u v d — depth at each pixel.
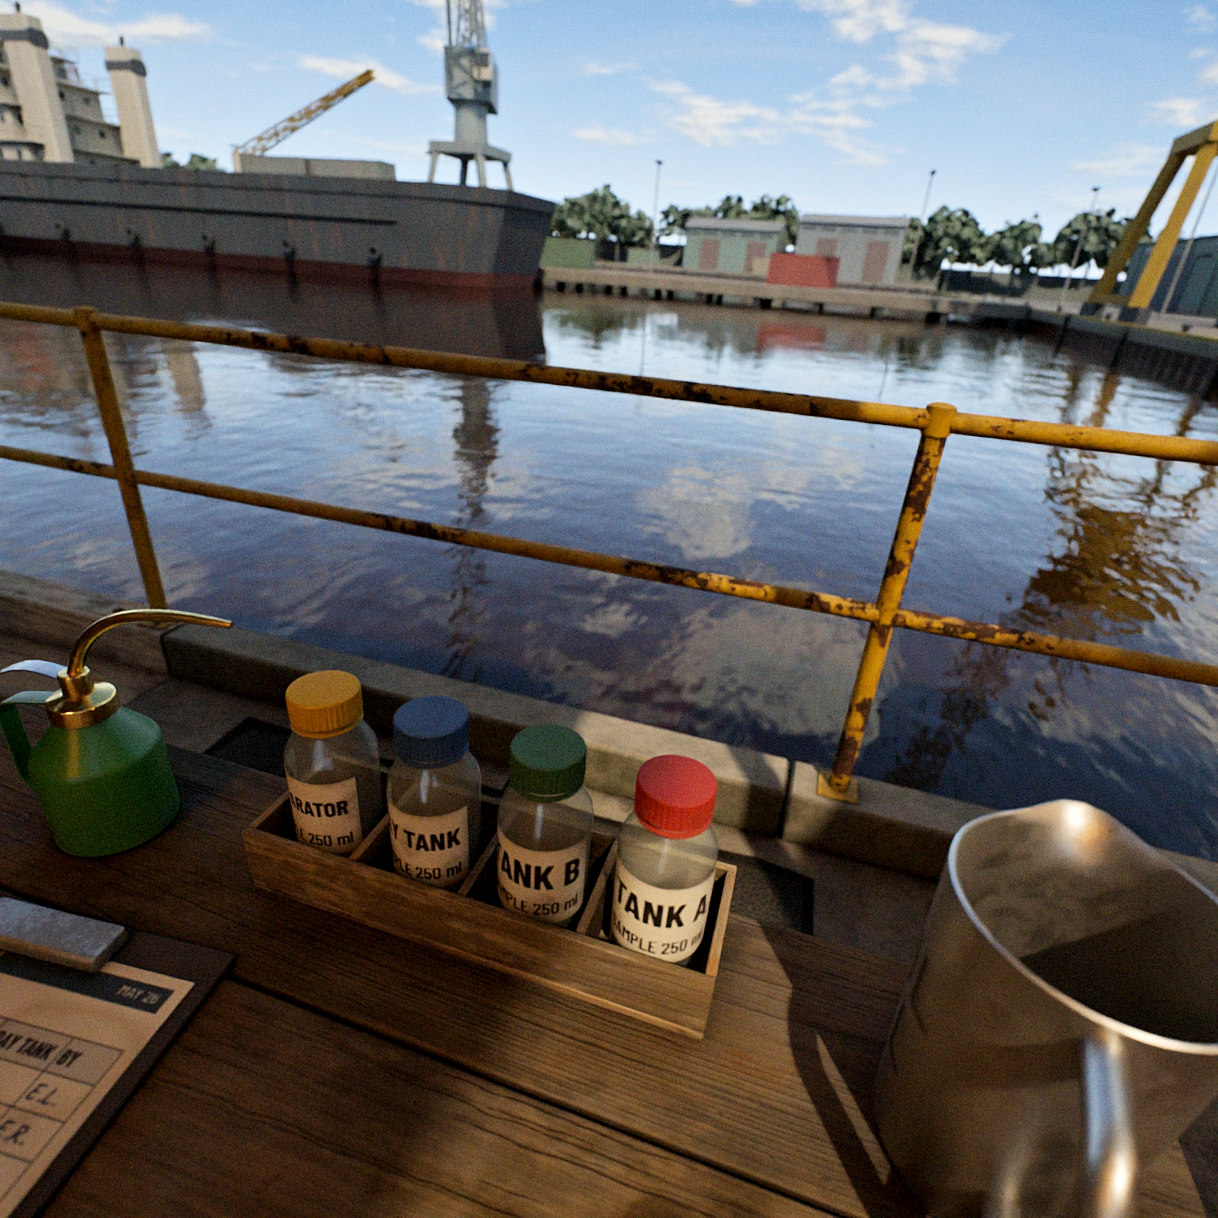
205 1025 0.390
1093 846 0.340
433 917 0.428
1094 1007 0.351
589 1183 0.335
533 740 0.406
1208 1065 0.241
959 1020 0.292
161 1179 0.326
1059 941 0.358
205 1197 0.321
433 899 0.421
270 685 2.099
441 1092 0.367
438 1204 0.324
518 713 1.920
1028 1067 0.269
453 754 0.415
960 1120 0.302
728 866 0.454
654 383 1.446
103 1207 0.315
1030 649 1.435
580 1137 0.353
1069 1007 0.249
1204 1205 1.111
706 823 0.384
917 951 0.335
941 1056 0.305
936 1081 0.311
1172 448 1.219
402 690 1.983
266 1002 0.404
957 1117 0.303
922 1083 0.320
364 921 0.452
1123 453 1.252
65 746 0.460
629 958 0.390
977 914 0.365
